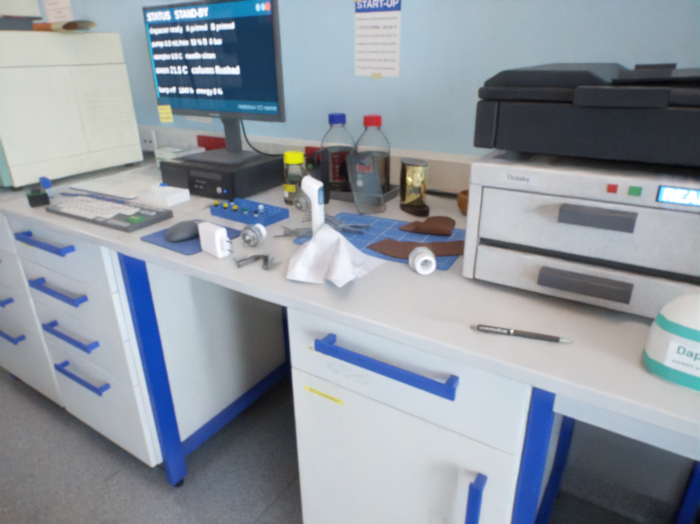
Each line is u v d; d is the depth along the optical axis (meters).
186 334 1.513
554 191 0.738
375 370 0.780
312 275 0.896
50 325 1.509
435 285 0.877
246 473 1.623
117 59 1.723
